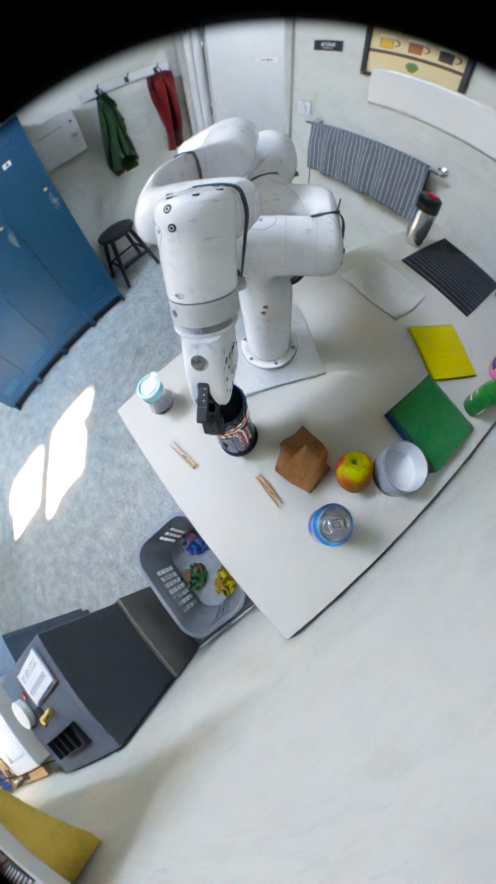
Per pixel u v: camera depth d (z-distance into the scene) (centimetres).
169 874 8.6
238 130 16.6
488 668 14.9
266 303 39.0
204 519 54.7
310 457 50.4
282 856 9.6
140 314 157.4
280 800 16.0
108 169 75.7
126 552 141.5
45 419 149.0
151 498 144.8
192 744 36.3
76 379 152.1
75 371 152.8
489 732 10.4
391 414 54.4
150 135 67.4
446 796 8.5
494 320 61.9
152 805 21.9
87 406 150.0
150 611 120.0
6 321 89.6
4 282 69.3
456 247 64.8
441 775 10.2
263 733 28.6
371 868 6.1
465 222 58.6
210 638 134.2
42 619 135.0
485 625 18.7
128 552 141.5
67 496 143.9
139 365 152.9
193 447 56.1
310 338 58.2
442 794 8.8
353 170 65.7
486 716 11.6
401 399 58.0
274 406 57.2
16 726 47.4
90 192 83.8
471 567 27.4
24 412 149.6
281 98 66.2
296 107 45.2
